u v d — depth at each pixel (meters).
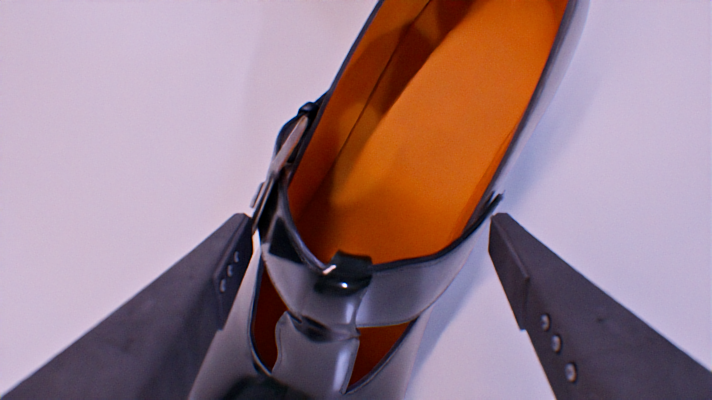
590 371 0.088
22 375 0.235
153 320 0.101
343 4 0.253
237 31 0.256
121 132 0.252
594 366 0.088
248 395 0.177
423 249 0.202
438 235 0.198
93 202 0.247
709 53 0.234
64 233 0.245
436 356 0.221
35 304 0.240
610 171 0.229
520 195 0.230
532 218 0.228
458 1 0.191
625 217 0.225
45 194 0.249
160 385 0.089
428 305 0.153
